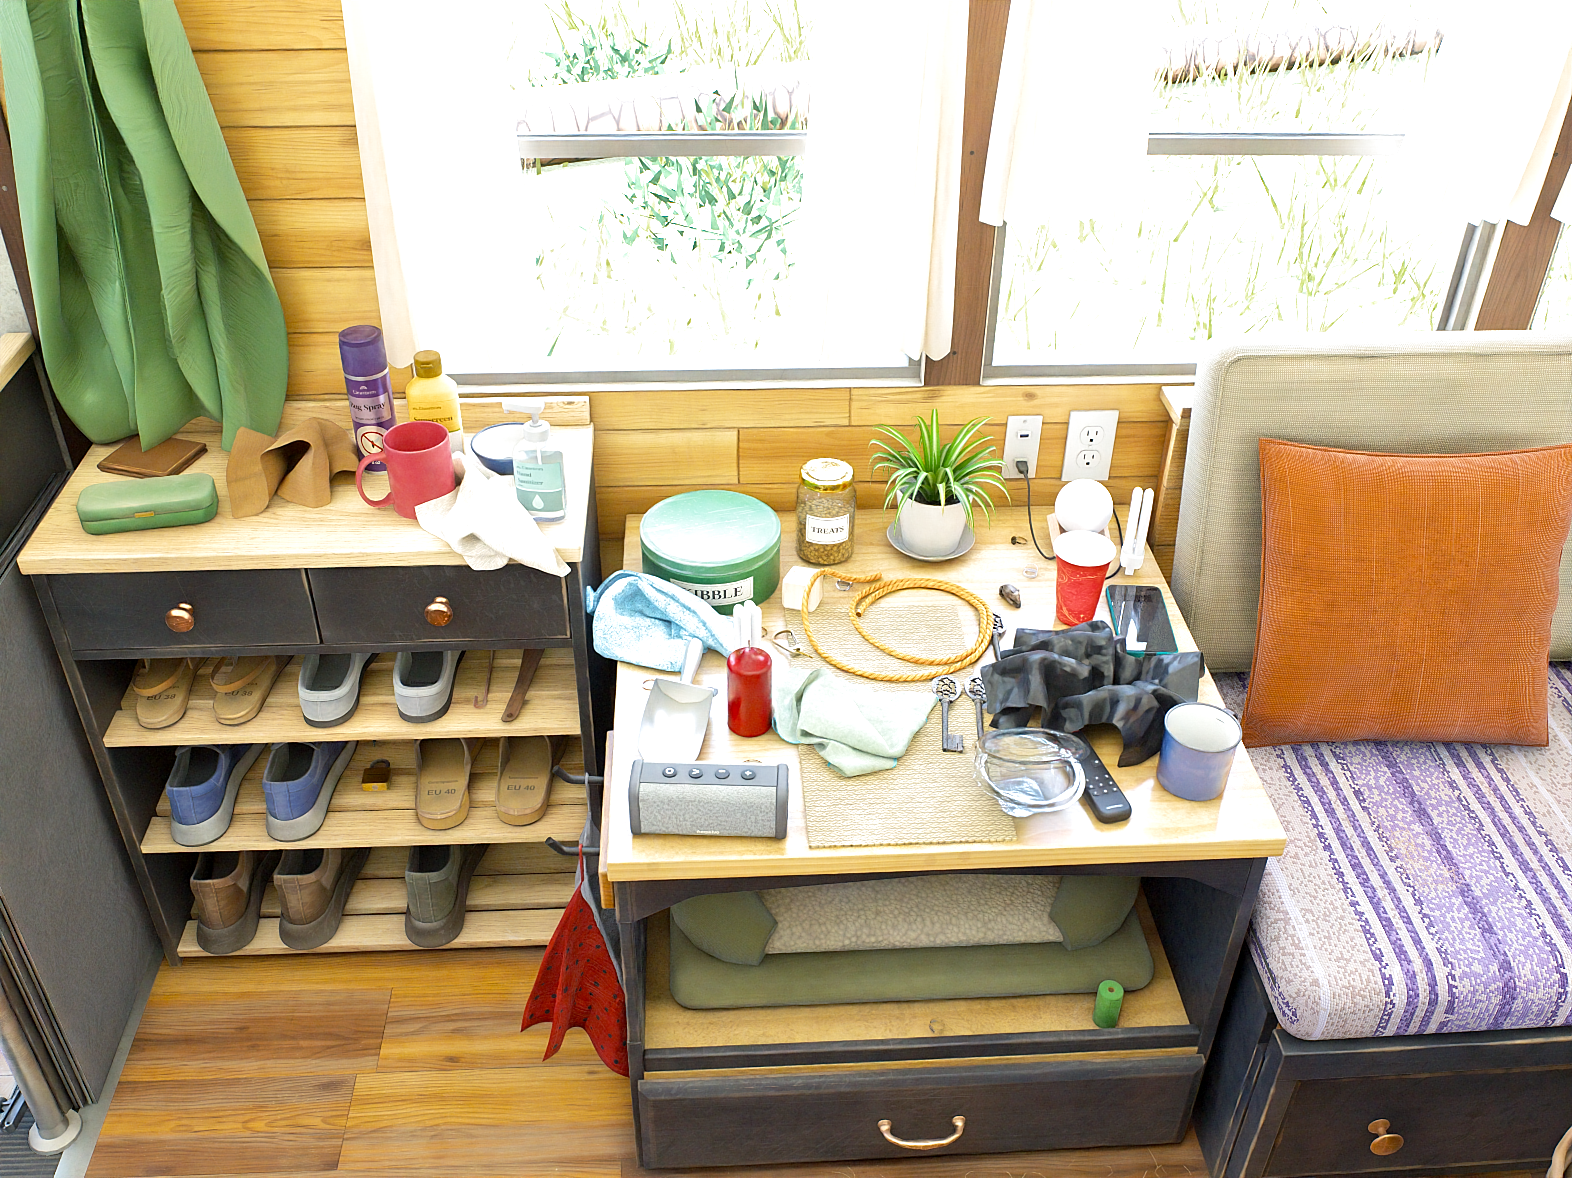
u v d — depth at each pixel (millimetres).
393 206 1789
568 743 2205
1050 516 2026
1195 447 1907
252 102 1728
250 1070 2010
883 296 1885
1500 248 1941
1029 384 2018
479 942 2168
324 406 1952
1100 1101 1843
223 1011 2092
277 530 1766
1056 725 1697
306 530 1767
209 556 1724
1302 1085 1714
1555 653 2034
